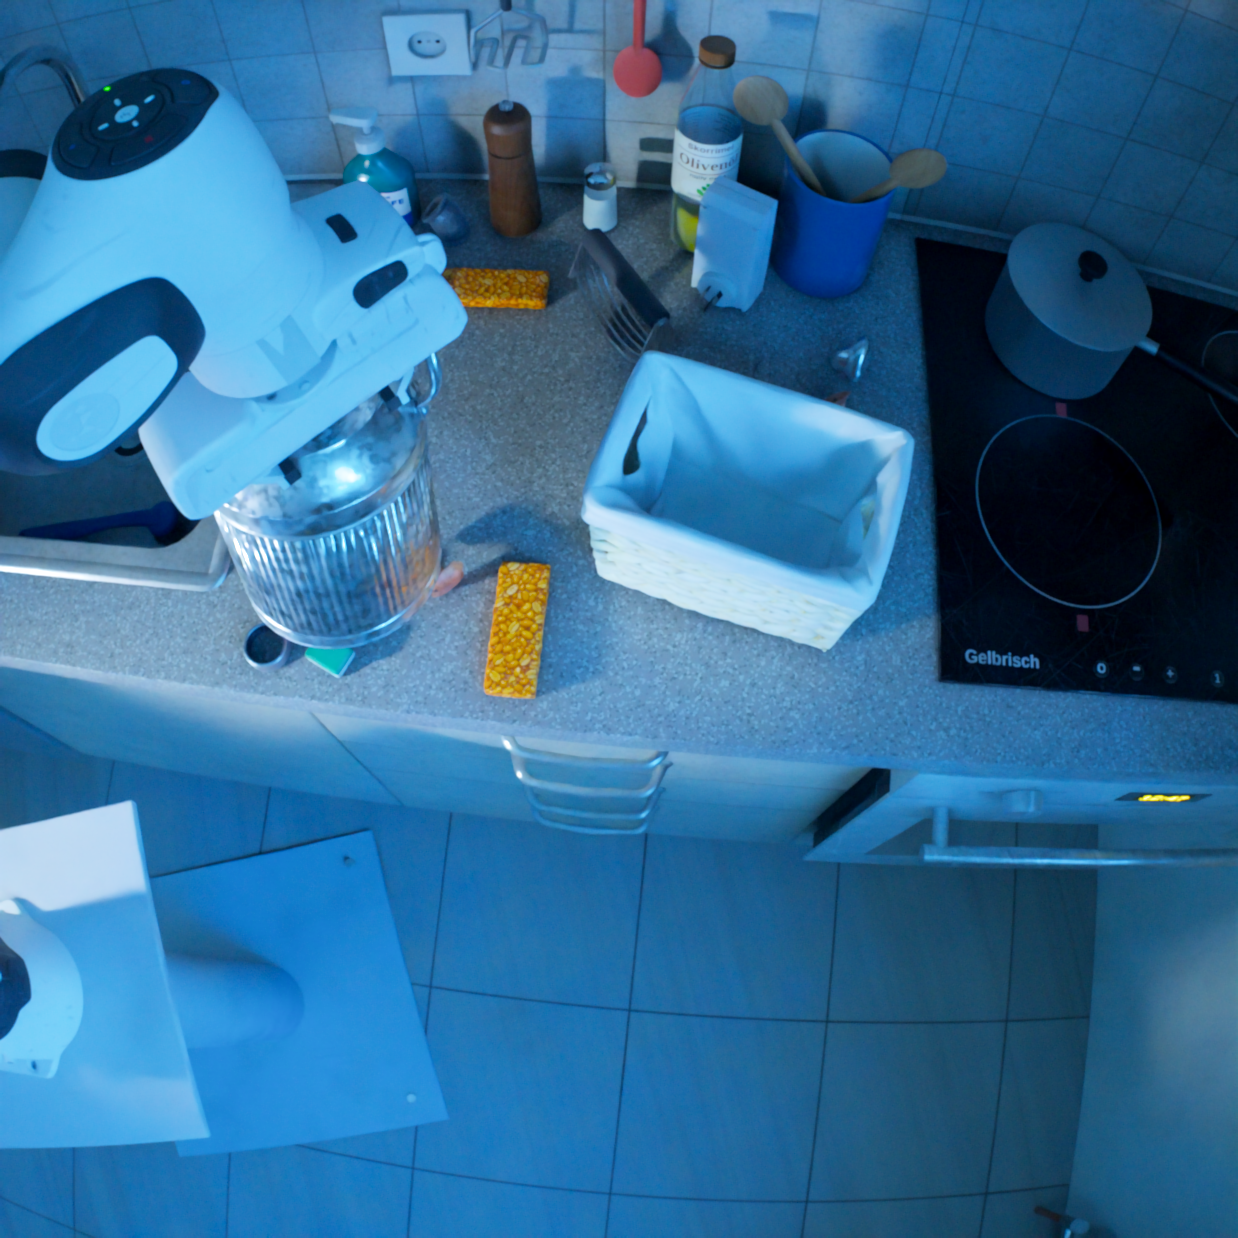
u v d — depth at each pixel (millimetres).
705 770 1138
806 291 1023
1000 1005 1621
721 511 925
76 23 825
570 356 998
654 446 865
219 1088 1536
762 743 863
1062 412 981
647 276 1036
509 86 954
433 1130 1540
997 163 969
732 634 897
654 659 888
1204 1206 1032
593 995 1634
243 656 884
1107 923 1620
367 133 936
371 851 1702
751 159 1026
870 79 892
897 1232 1469
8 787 1728
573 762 966
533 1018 1617
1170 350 893
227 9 839
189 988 1127
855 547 829
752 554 766
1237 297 1066
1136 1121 1323
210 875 1676
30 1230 1394
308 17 859
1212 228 974
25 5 782
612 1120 1554
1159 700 877
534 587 895
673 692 878
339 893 1674
